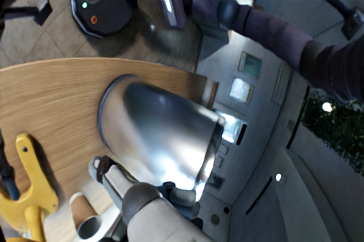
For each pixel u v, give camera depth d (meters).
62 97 0.151
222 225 2.826
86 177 0.255
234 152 3.120
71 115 0.184
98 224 0.226
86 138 0.242
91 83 0.222
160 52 1.627
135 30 1.066
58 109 0.146
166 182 0.098
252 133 2.762
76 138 0.209
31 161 0.071
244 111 2.768
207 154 0.166
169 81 0.601
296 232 0.438
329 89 0.076
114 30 0.661
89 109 0.235
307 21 0.808
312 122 0.624
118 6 0.594
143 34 1.197
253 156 2.851
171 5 0.306
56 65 0.118
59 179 0.157
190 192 0.084
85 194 0.253
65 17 0.355
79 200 0.203
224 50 2.678
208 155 0.165
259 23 0.221
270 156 2.193
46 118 0.116
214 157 0.162
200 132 0.187
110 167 0.055
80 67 0.179
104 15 0.529
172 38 1.768
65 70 0.143
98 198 0.315
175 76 0.643
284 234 0.790
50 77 0.110
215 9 0.314
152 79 0.466
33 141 0.084
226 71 2.784
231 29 0.336
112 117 0.237
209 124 0.198
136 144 0.201
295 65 0.171
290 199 0.722
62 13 0.318
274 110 2.346
